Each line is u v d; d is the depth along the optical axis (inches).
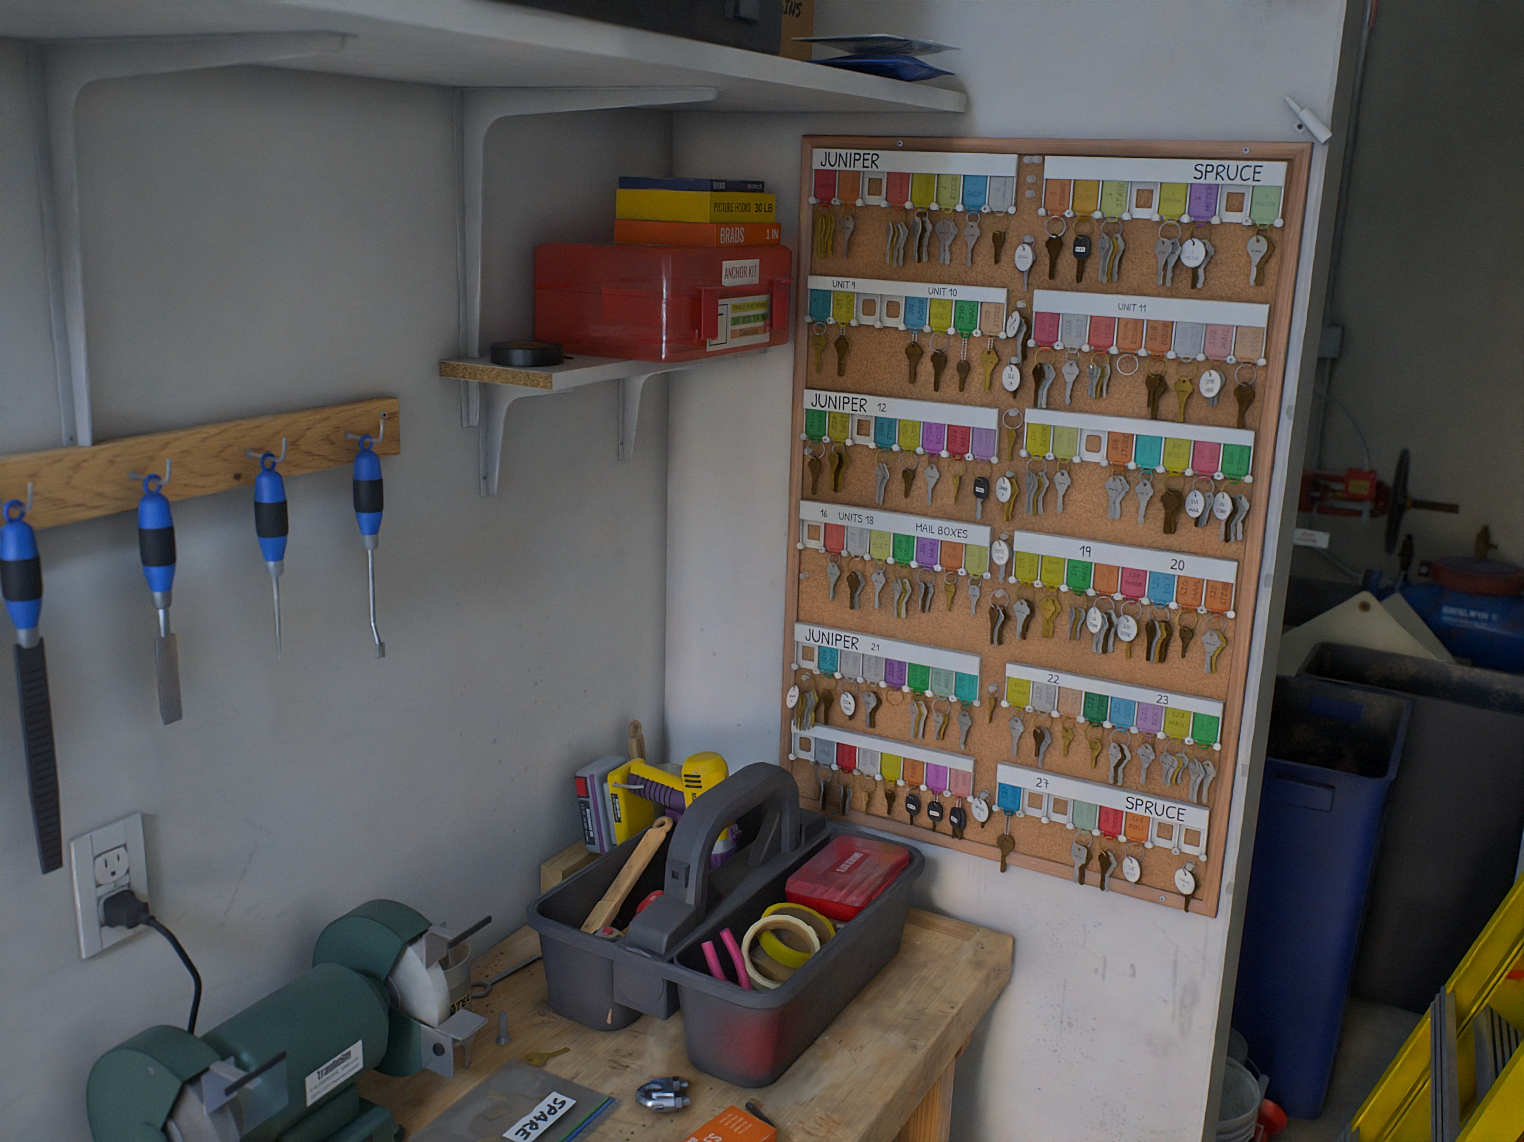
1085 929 71.85
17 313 43.71
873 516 71.89
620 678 77.32
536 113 57.95
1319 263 62.19
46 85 43.26
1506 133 174.93
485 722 67.39
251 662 54.08
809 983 60.97
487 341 63.38
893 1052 62.83
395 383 58.66
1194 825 67.03
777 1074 60.39
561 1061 61.42
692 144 73.42
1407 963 125.13
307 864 58.34
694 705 80.90
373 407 56.77
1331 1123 110.58
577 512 71.44
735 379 75.10
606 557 74.35
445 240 60.01
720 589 78.36
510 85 56.79
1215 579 64.12
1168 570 65.09
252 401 52.25
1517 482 182.37
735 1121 55.95
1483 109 175.59
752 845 70.54
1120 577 66.41
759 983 61.13
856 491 72.59
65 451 45.12
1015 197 65.26
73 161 43.46
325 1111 52.57
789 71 50.88
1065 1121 74.75
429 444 61.04
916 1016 65.62
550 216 65.99
